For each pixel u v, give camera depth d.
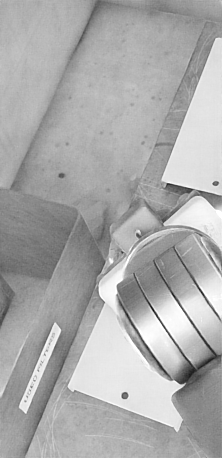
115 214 2.053
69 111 2.199
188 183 1.043
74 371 0.973
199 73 1.126
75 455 0.953
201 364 0.514
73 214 1.575
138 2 2.272
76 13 2.231
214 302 0.498
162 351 0.502
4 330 1.953
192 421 0.507
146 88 2.183
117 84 2.205
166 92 2.166
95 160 2.125
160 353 0.502
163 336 0.501
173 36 2.233
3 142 2.053
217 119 1.072
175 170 1.054
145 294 0.509
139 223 0.630
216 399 0.497
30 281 1.990
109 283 0.629
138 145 2.119
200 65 1.131
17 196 1.599
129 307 0.508
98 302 1.022
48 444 0.964
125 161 2.108
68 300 1.586
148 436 0.946
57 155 2.152
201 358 0.509
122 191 2.075
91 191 2.092
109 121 2.164
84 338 1.007
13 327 1.951
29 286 1.986
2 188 1.593
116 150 2.125
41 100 2.174
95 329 0.989
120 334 0.981
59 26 2.164
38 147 2.173
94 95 2.205
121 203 2.062
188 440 0.936
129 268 0.582
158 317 0.503
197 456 0.927
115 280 0.628
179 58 2.201
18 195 1.593
